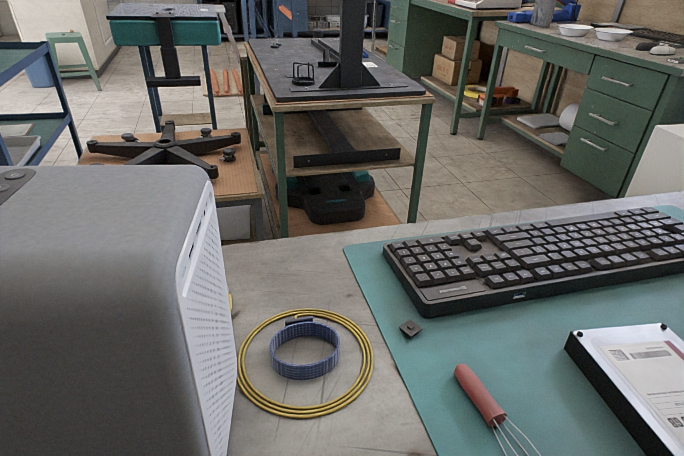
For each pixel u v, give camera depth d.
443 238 0.616
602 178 2.290
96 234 0.225
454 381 0.427
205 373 0.279
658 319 0.509
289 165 1.751
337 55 2.086
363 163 1.787
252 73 2.495
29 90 4.056
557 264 0.563
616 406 0.400
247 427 0.383
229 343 0.373
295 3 3.827
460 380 0.417
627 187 2.166
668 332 0.456
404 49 4.096
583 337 0.446
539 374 0.437
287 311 0.500
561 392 0.421
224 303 0.353
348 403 0.403
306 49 2.213
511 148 3.226
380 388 0.420
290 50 2.181
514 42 2.830
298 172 1.699
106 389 0.234
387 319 0.495
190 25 2.142
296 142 1.957
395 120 3.688
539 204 2.522
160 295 0.211
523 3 3.419
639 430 0.377
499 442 0.374
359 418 0.393
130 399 0.240
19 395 0.230
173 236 0.231
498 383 0.427
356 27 1.522
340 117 2.259
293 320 0.464
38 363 0.220
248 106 2.660
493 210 2.450
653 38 2.400
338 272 0.567
